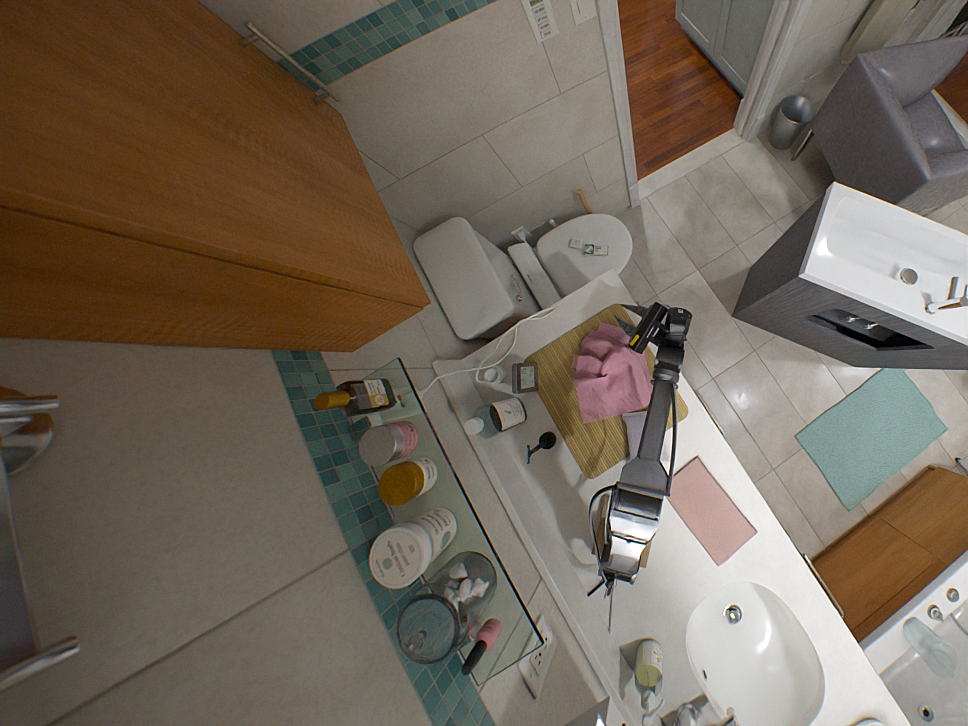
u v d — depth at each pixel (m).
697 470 0.801
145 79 0.293
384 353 0.651
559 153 1.197
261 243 0.330
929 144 1.414
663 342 0.678
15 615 0.157
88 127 0.227
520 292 1.056
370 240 0.522
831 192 0.926
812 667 0.775
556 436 0.827
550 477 0.807
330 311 0.449
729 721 0.628
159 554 0.250
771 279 1.211
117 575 0.223
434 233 1.002
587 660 0.645
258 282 0.341
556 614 0.650
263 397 0.402
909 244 1.003
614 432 0.826
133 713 0.194
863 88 1.268
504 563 0.612
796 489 1.582
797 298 1.086
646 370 0.852
